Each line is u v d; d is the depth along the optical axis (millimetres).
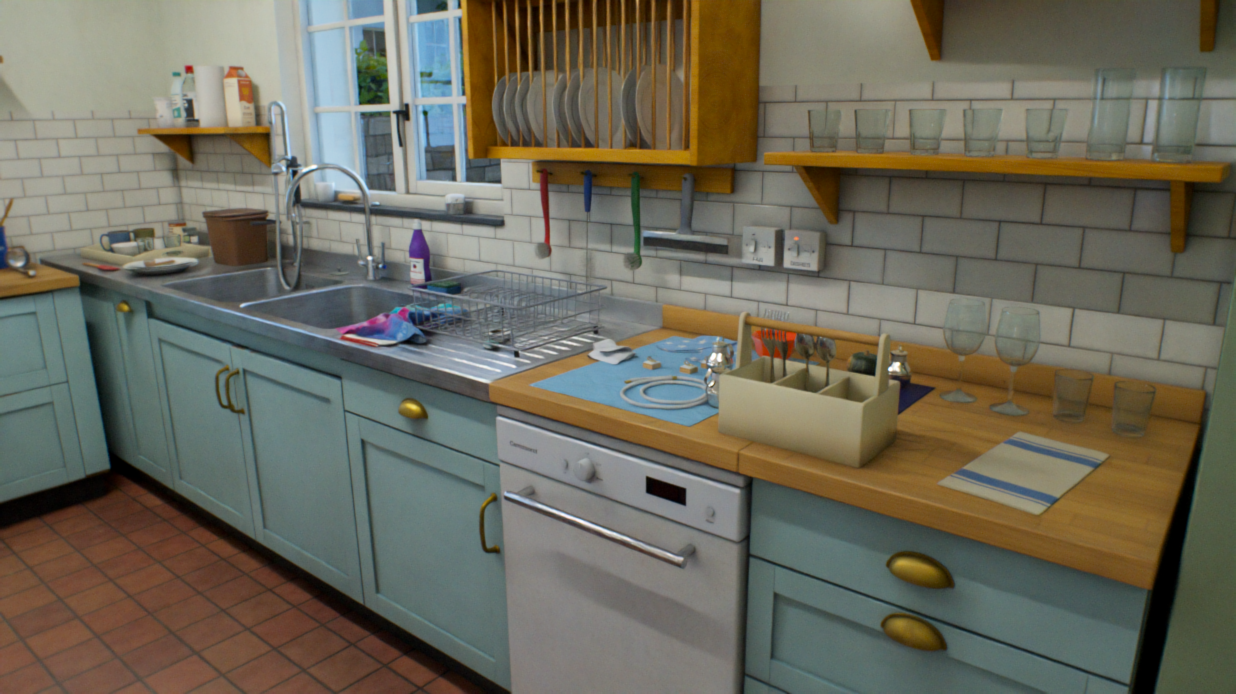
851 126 1772
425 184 2828
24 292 2872
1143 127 1438
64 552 2824
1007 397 1613
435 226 2704
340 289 2749
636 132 1921
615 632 1654
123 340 3069
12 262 3136
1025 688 1175
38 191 3373
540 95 2084
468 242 2619
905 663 1289
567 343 2053
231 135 3119
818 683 1391
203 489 2873
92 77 3462
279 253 3086
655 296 2197
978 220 1648
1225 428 947
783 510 1365
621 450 1545
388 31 2764
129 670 2206
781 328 1398
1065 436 1410
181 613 2474
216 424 2693
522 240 2466
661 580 1546
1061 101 1511
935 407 1559
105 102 3518
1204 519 979
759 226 1952
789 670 1424
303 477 2390
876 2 1684
